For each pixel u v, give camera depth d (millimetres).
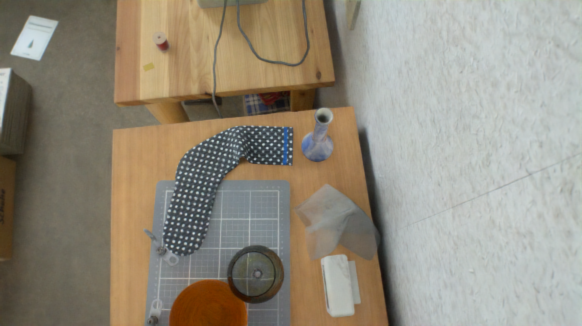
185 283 661
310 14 942
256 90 895
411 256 554
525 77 266
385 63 585
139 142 734
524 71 266
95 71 1733
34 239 1526
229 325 631
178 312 615
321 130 606
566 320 247
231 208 696
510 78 283
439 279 457
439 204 437
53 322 1441
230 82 891
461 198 381
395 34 526
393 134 582
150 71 898
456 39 358
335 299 587
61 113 1676
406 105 513
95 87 1711
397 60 530
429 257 483
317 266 673
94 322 1442
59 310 1453
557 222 248
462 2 340
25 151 1628
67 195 1576
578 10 213
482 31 313
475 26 323
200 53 911
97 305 1459
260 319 645
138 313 650
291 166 722
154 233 684
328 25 1066
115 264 672
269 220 691
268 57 909
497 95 302
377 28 607
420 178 488
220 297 641
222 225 688
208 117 1672
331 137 738
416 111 479
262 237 682
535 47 252
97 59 1749
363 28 693
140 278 666
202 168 716
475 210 356
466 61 344
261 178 715
